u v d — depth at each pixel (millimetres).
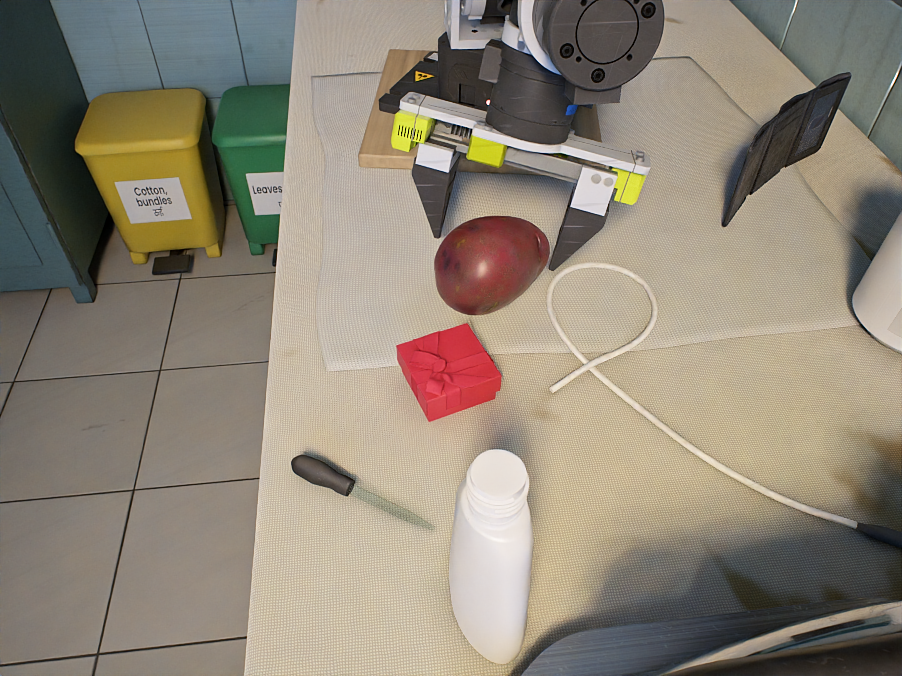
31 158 1428
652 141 699
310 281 551
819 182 653
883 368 494
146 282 1750
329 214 610
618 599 377
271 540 398
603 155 445
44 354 1579
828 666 217
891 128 689
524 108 427
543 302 535
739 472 433
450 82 681
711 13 924
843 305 536
